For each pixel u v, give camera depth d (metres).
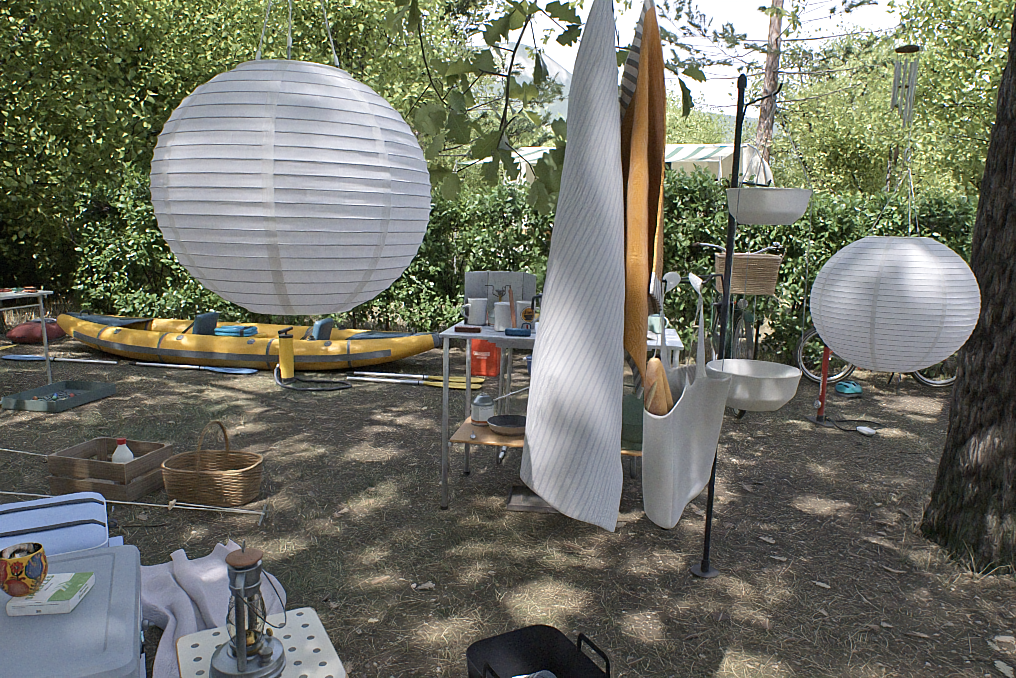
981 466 2.706
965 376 2.770
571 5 7.292
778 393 2.098
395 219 0.721
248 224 0.661
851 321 1.780
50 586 1.497
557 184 2.136
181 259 0.729
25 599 1.445
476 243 7.019
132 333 5.995
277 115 0.660
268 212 0.657
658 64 1.144
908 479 3.656
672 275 2.012
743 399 2.117
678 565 2.638
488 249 6.554
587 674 1.744
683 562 2.665
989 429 2.687
